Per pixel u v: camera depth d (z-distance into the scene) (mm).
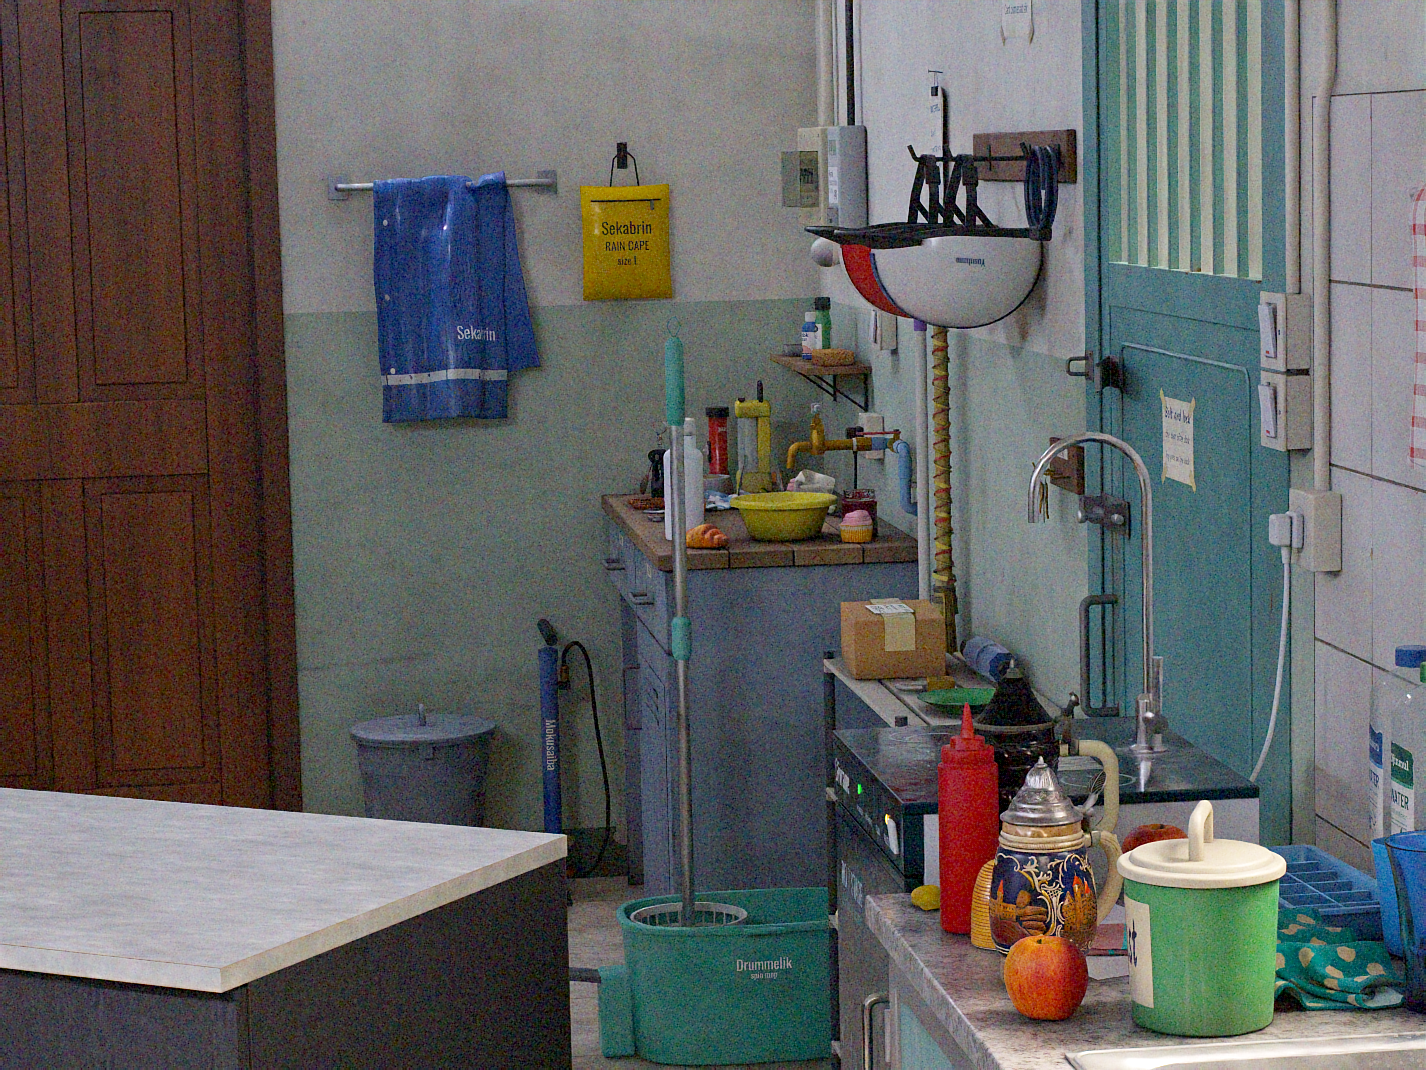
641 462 7130
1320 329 3610
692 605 6000
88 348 7048
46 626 7102
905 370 6185
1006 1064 2607
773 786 6057
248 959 2910
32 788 7136
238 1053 2903
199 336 7075
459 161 7009
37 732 7124
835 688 6051
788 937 5681
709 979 5677
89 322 7042
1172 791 3270
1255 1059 2598
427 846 3360
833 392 6983
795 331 7141
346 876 3229
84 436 7056
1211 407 4145
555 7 6999
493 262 6960
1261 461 3939
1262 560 3951
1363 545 3532
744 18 7052
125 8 6979
